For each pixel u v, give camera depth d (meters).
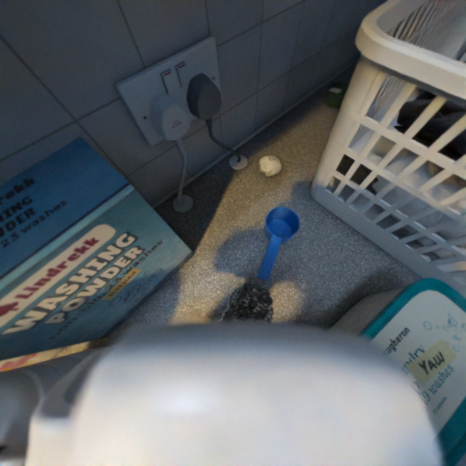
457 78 0.139
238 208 0.392
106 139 0.249
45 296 0.162
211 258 0.354
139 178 0.326
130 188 0.160
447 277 0.286
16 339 0.169
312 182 0.377
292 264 0.345
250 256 0.353
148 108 0.250
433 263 0.286
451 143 0.253
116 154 0.272
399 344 0.194
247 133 0.450
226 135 0.404
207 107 0.284
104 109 0.226
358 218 0.334
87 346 0.304
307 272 0.339
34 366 0.192
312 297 0.322
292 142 0.459
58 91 0.190
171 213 0.393
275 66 0.367
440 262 0.275
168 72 0.235
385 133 0.207
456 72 0.138
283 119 0.491
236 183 0.417
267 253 0.309
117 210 0.161
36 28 0.156
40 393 0.173
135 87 0.224
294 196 0.400
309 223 0.375
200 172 0.427
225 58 0.286
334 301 0.319
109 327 0.288
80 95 0.203
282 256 0.351
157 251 0.251
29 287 0.146
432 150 0.188
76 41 0.176
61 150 0.179
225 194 0.406
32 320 0.168
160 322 0.314
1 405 0.151
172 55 0.234
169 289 0.334
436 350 0.189
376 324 0.200
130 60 0.212
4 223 0.150
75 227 0.147
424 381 0.180
